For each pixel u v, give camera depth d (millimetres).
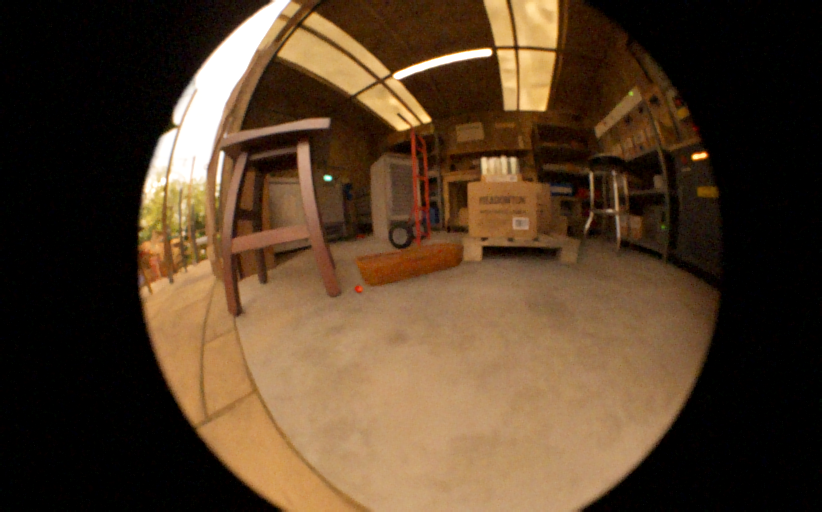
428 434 119
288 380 158
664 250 342
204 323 161
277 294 472
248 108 663
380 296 496
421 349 274
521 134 2179
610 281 394
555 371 173
